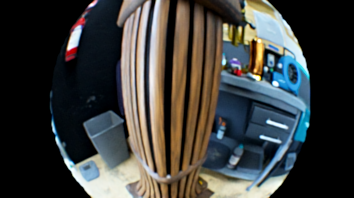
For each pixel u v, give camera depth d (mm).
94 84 830
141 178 463
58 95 405
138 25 170
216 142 1081
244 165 750
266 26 592
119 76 972
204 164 819
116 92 1086
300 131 280
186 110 227
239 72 514
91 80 788
